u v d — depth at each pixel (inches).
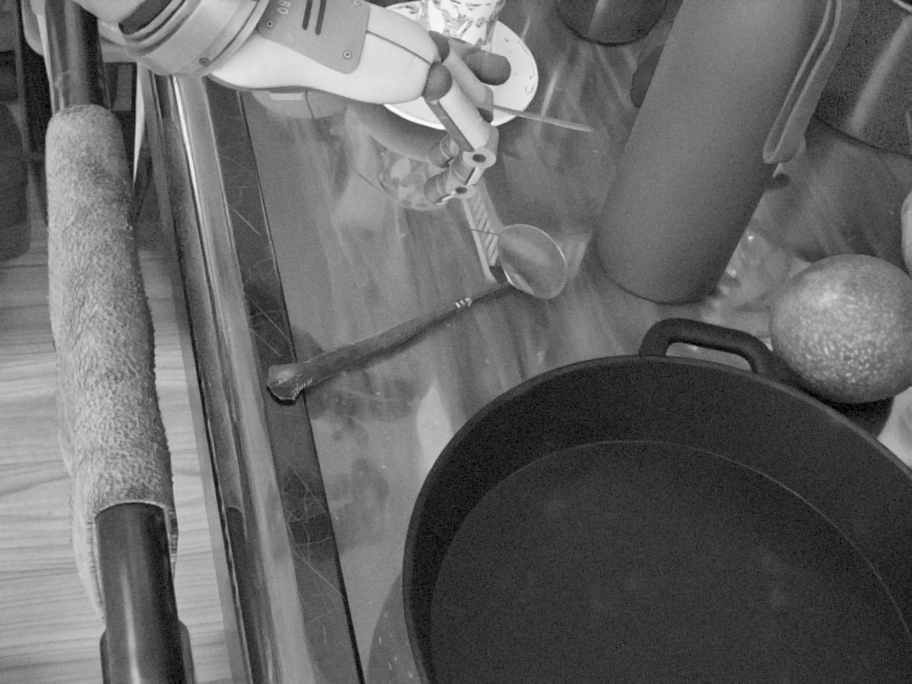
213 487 30.57
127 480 28.28
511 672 24.61
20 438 67.72
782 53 25.62
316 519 25.87
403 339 28.61
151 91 37.19
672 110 27.37
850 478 27.31
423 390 28.21
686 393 27.60
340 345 28.51
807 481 27.82
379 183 31.41
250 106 32.13
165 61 20.91
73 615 62.83
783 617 26.27
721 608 26.15
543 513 26.69
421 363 28.61
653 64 32.41
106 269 31.38
